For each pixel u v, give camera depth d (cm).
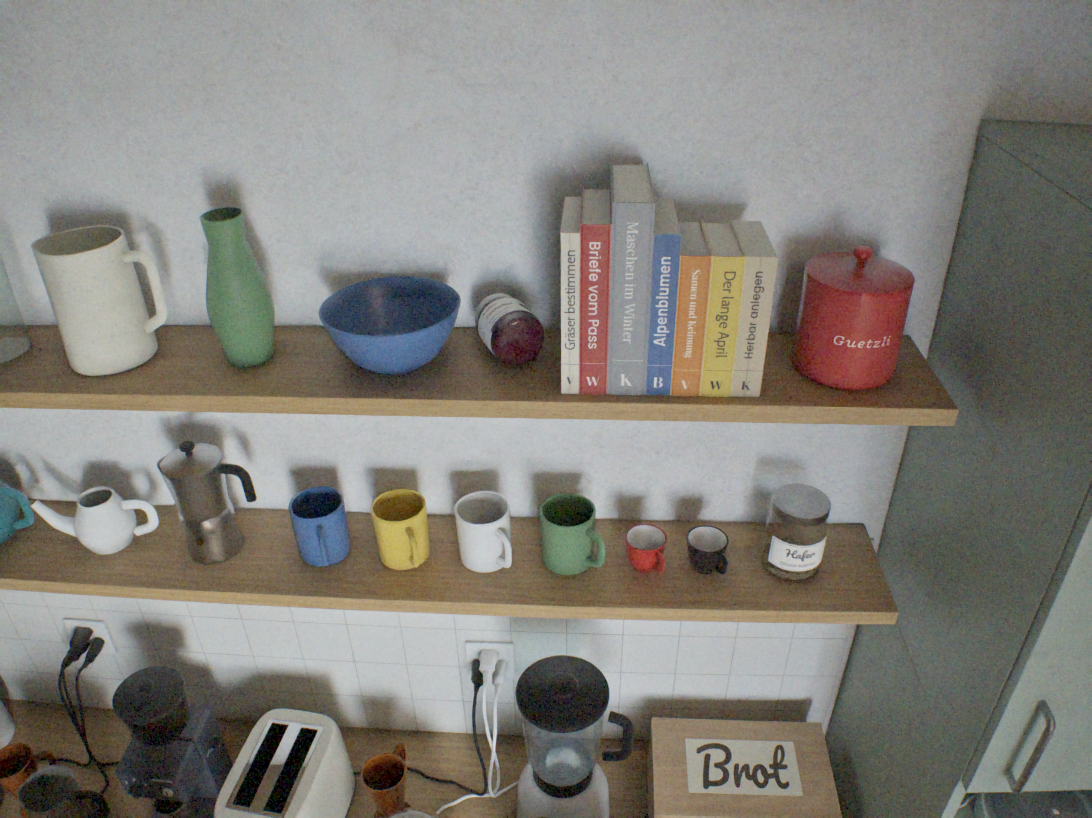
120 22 99.1
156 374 108.8
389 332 114.4
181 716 139.1
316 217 111.7
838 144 102.9
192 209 111.9
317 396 103.5
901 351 111.7
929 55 96.5
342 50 100.1
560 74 100.4
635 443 128.3
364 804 153.1
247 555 129.2
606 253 93.4
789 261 111.5
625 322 97.6
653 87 100.6
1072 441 79.5
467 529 121.3
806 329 103.0
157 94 103.8
